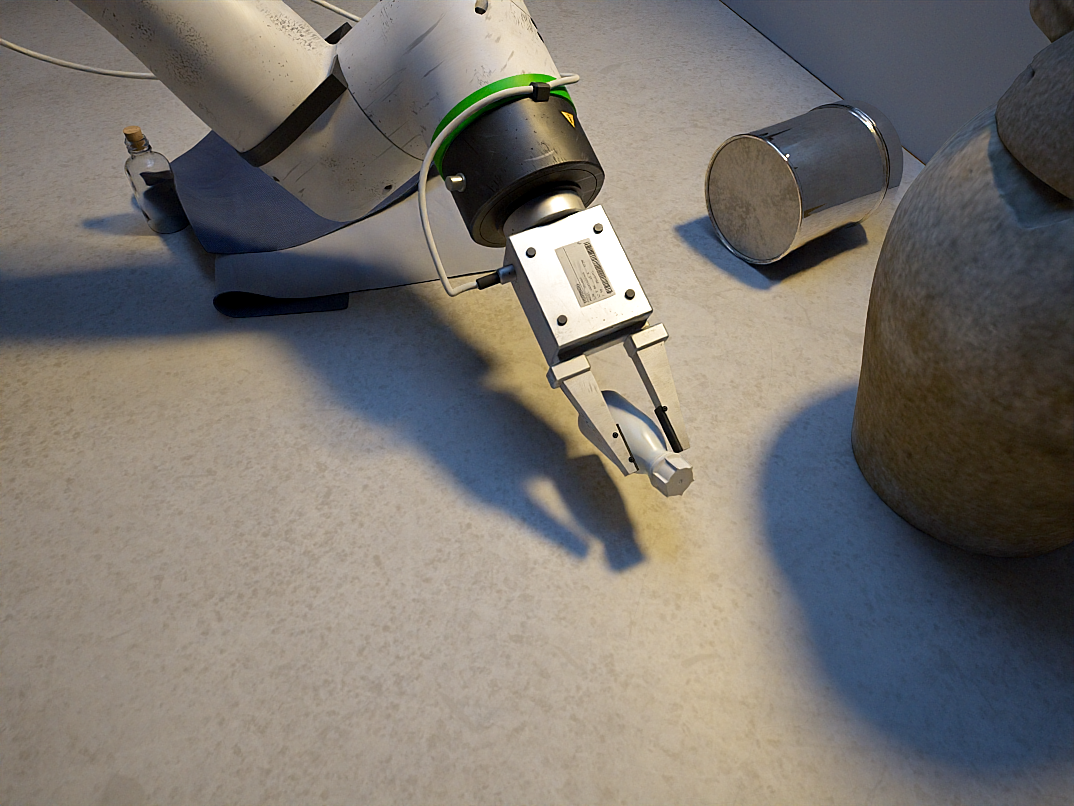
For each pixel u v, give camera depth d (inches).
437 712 16.37
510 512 20.02
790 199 24.97
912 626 18.04
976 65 29.67
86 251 27.46
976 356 14.75
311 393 22.84
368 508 20.00
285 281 26.13
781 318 25.79
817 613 18.21
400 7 18.73
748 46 41.86
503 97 17.59
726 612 18.17
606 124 35.16
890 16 33.47
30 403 22.28
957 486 17.52
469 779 15.46
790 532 19.80
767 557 19.26
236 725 16.08
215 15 18.16
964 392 15.42
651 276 27.24
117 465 20.78
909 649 17.63
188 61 18.49
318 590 18.32
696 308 26.05
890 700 16.79
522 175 17.45
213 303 24.62
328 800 15.12
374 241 28.18
